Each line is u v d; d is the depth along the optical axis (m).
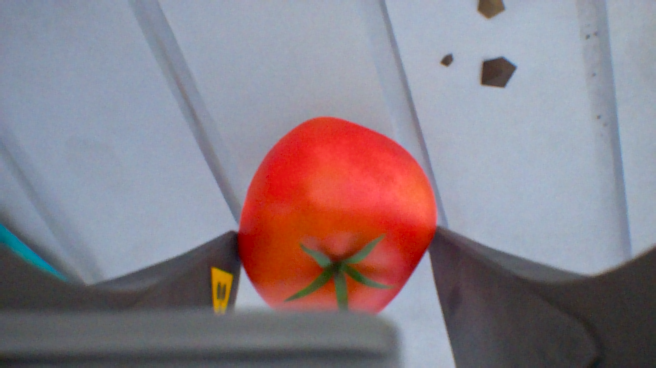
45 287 0.059
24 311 0.056
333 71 0.163
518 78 0.166
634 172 0.182
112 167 0.175
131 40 0.157
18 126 0.168
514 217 0.188
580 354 0.069
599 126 0.178
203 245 0.131
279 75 0.163
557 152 0.178
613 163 0.184
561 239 0.193
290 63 0.162
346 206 0.124
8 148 0.175
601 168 0.185
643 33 0.161
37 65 0.160
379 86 0.166
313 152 0.131
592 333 0.067
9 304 0.053
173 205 0.182
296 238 0.130
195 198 0.181
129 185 0.178
